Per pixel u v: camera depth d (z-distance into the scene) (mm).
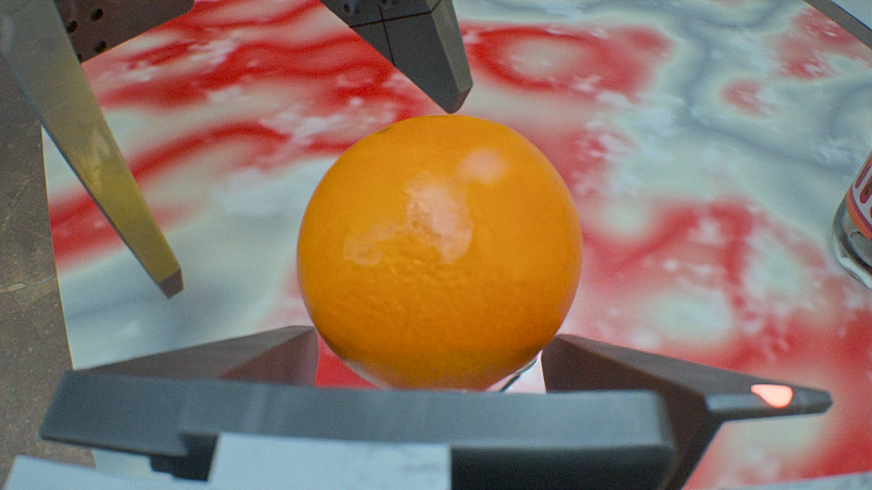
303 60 402
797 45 505
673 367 103
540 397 69
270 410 66
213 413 65
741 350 281
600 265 308
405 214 127
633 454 65
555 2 491
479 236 126
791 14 552
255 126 354
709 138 389
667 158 370
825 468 242
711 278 309
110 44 167
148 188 315
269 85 381
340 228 133
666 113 402
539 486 69
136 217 129
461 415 67
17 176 313
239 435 63
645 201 342
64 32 114
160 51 400
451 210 127
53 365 243
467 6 470
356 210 131
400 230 127
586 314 288
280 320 270
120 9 160
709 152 379
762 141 395
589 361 128
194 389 67
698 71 445
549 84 408
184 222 302
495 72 411
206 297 274
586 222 327
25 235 287
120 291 271
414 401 68
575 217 145
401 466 62
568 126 380
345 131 357
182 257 287
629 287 301
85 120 120
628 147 373
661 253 318
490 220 127
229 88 376
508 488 69
